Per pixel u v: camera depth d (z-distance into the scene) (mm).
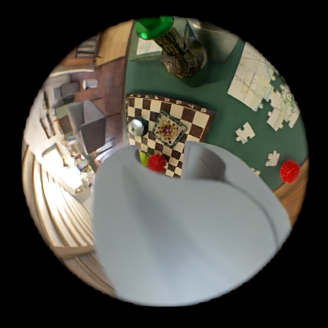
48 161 1640
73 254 495
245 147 192
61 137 2125
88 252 922
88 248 1022
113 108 1241
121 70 753
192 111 206
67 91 1013
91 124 871
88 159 1527
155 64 165
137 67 185
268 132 129
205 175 64
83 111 976
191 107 201
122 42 432
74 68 481
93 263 767
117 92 1011
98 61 690
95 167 1735
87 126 829
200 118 207
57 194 1772
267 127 126
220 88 146
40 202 635
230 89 132
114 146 1923
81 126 742
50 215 750
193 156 77
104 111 1388
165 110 238
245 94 119
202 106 196
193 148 75
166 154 338
